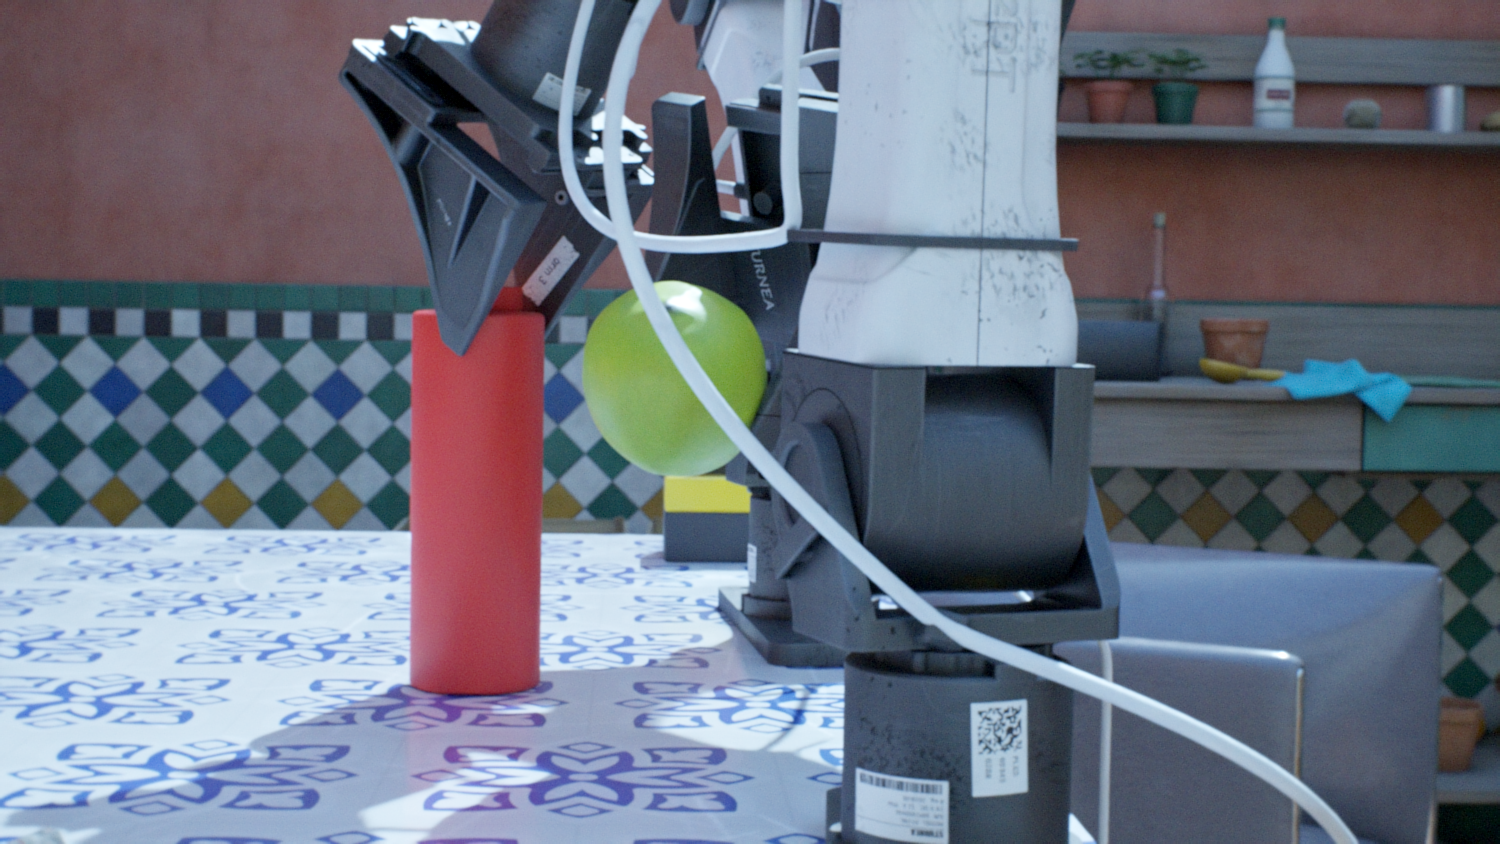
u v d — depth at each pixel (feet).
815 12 3.161
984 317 1.886
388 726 2.715
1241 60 12.916
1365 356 12.947
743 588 3.814
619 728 2.728
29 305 12.786
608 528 12.745
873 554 1.872
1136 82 12.997
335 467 12.910
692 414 2.456
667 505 4.452
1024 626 1.884
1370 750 7.237
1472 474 11.678
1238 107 13.030
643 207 3.026
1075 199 13.021
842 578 1.840
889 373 1.847
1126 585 7.539
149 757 2.510
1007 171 1.880
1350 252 13.107
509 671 2.943
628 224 1.697
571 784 2.409
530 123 2.768
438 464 2.919
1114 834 5.555
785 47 1.975
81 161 12.770
